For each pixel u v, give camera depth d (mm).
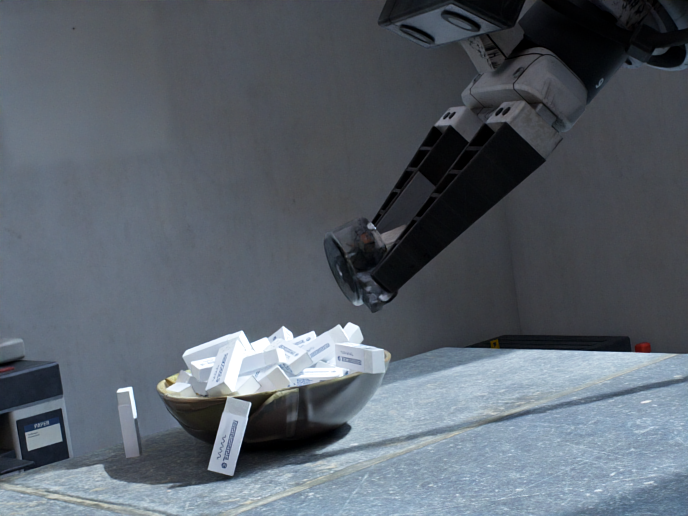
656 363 1437
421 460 1161
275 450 1278
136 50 2298
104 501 1174
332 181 2591
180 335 2340
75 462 1350
